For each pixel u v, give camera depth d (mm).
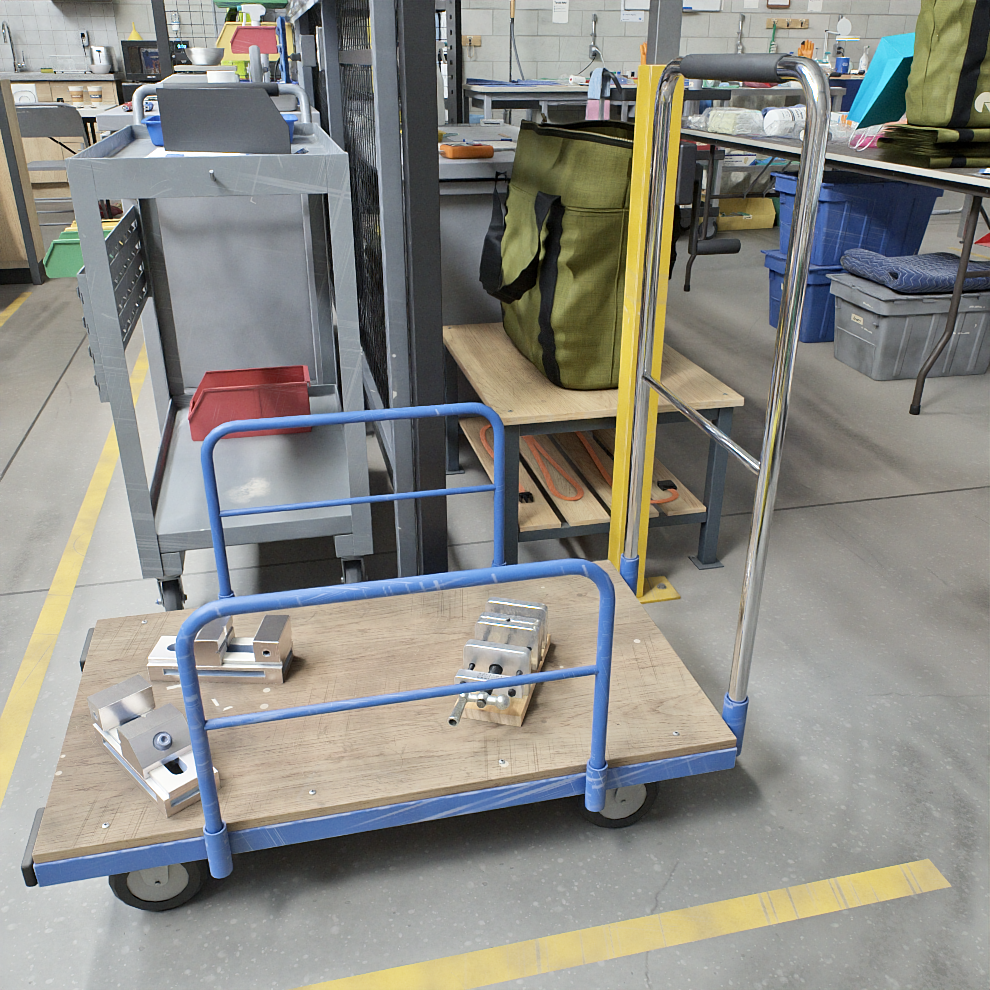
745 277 4829
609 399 1896
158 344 2584
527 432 1845
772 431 1119
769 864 1313
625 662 1428
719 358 3525
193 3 7370
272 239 2577
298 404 2198
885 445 2737
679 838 1356
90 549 2146
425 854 1328
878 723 1592
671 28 1492
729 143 3896
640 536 1883
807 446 2728
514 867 1307
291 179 1486
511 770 1211
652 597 1948
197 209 2500
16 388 3184
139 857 1116
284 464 2056
